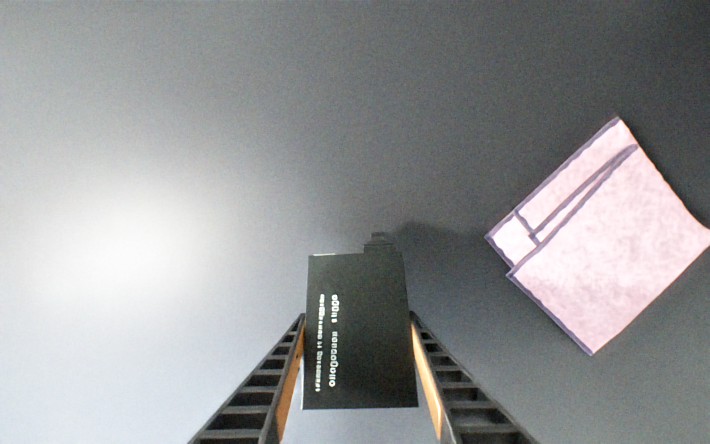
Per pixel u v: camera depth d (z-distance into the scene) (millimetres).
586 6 220
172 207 217
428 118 222
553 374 254
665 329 256
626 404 262
